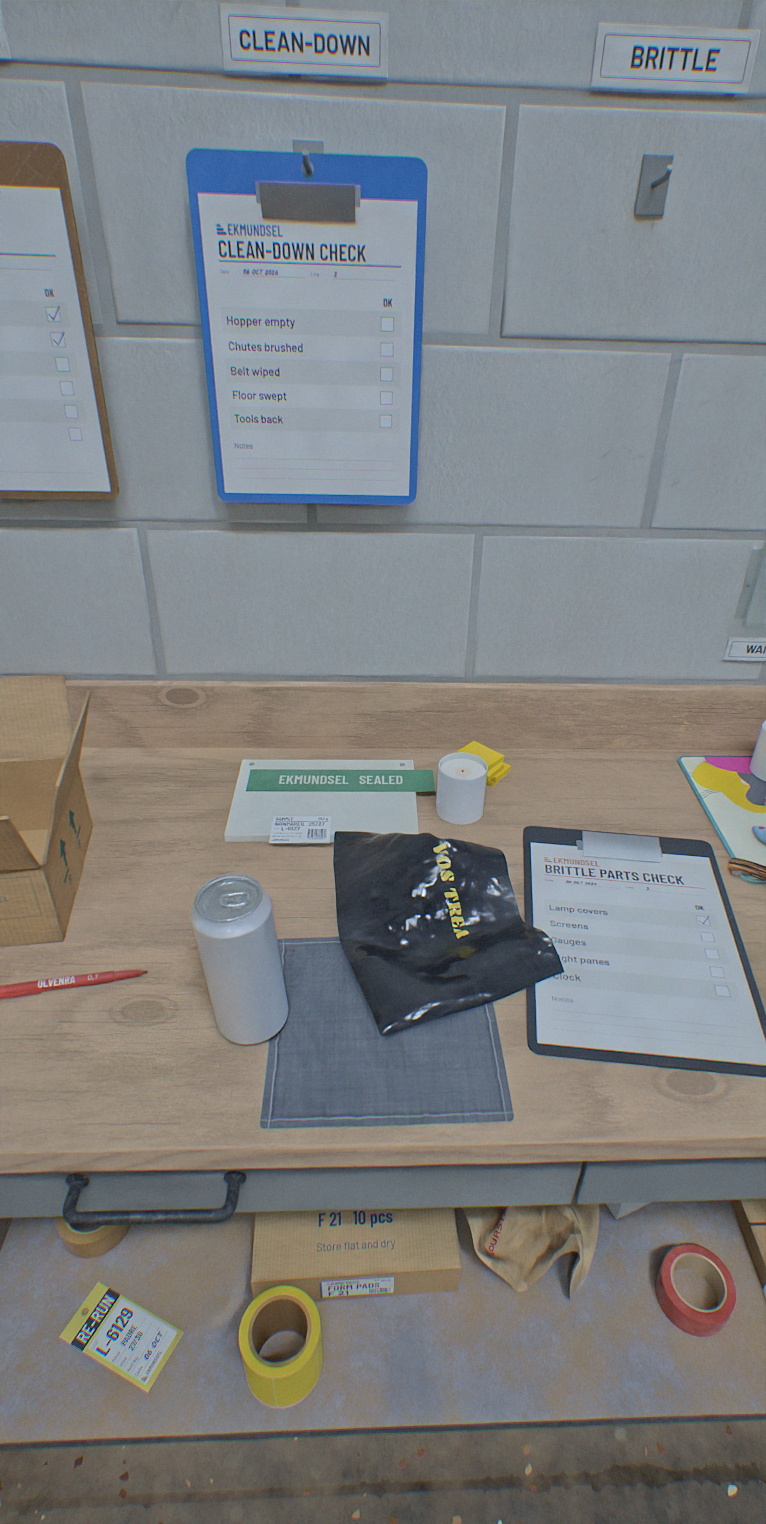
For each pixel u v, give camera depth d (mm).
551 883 909
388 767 1077
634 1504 1187
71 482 905
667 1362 1166
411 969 789
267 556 992
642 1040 736
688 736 1146
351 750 1130
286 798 1013
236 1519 1159
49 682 883
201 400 889
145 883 894
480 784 975
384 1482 1198
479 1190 754
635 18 726
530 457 939
